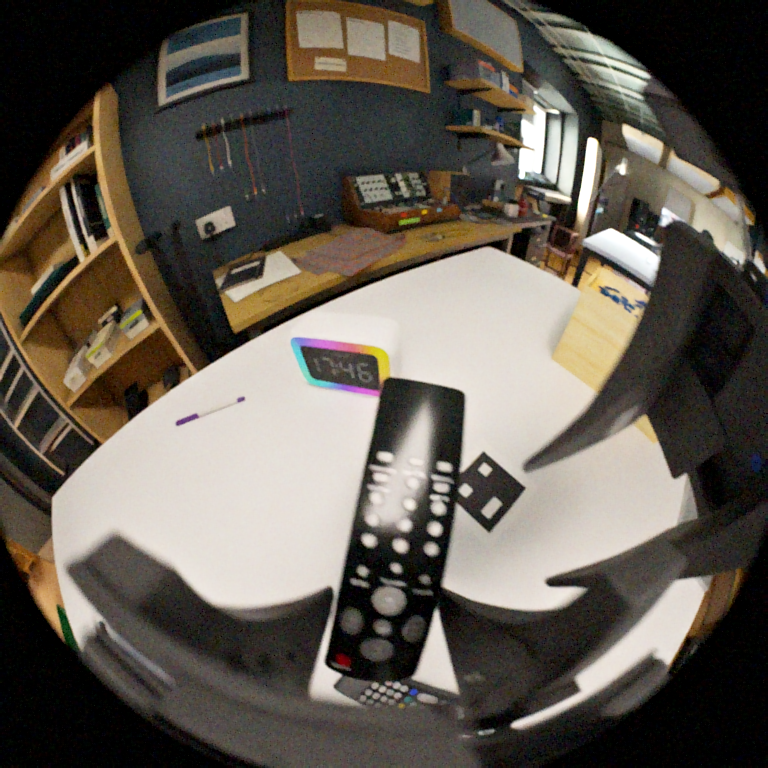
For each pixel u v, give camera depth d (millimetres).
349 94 581
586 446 92
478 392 339
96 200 240
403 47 402
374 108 689
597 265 2707
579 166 2014
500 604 166
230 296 605
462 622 62
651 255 1050
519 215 1181
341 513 244
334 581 196
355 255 684
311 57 339
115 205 261
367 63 455
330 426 316
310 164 772
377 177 844
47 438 369
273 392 358
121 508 215
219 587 177
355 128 737
